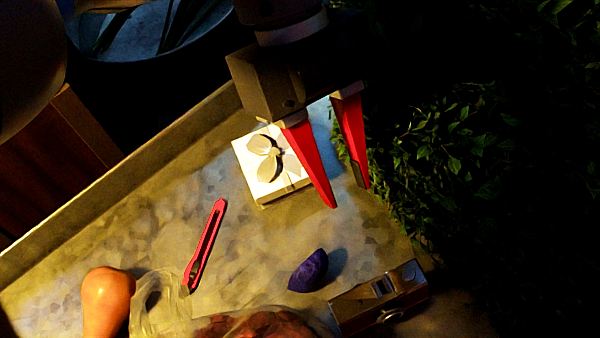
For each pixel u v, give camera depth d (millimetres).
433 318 819
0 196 959
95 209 944
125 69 1427
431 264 848
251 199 927
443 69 800
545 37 722
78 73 1142
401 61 823
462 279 793
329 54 641
